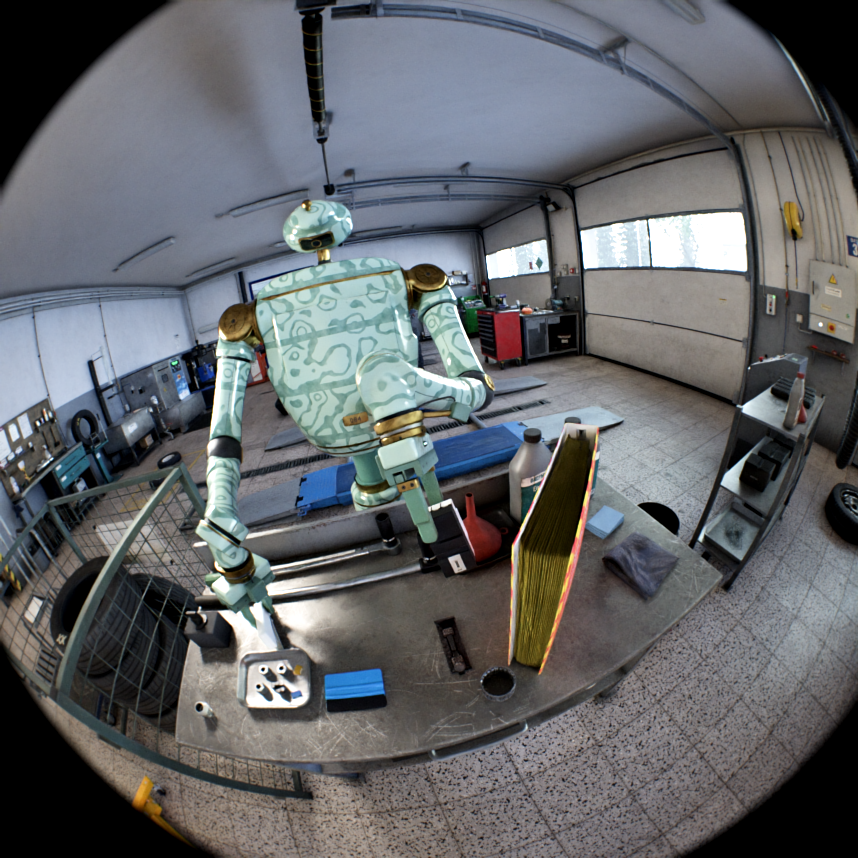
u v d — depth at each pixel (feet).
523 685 1.090
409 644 1.399
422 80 4.812
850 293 2.544
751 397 4.683
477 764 1.920
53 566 3.231
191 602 3.403
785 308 5.540
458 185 14.603
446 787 1.635
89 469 7.282
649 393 10.921
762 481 2.921
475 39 3.128
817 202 2.463
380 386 1.254
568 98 5.516
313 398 2.187
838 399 4.031
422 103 6.043
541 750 1.965
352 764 1.454
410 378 1.306
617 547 1.752
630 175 9.587
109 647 1.171
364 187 10.972
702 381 10.009
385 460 1.173
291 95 4.149
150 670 1.610
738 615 2.592
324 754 0.743
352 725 0.925
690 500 5.280
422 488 7.475
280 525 6.529
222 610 1.534
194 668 1.033
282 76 3.246
